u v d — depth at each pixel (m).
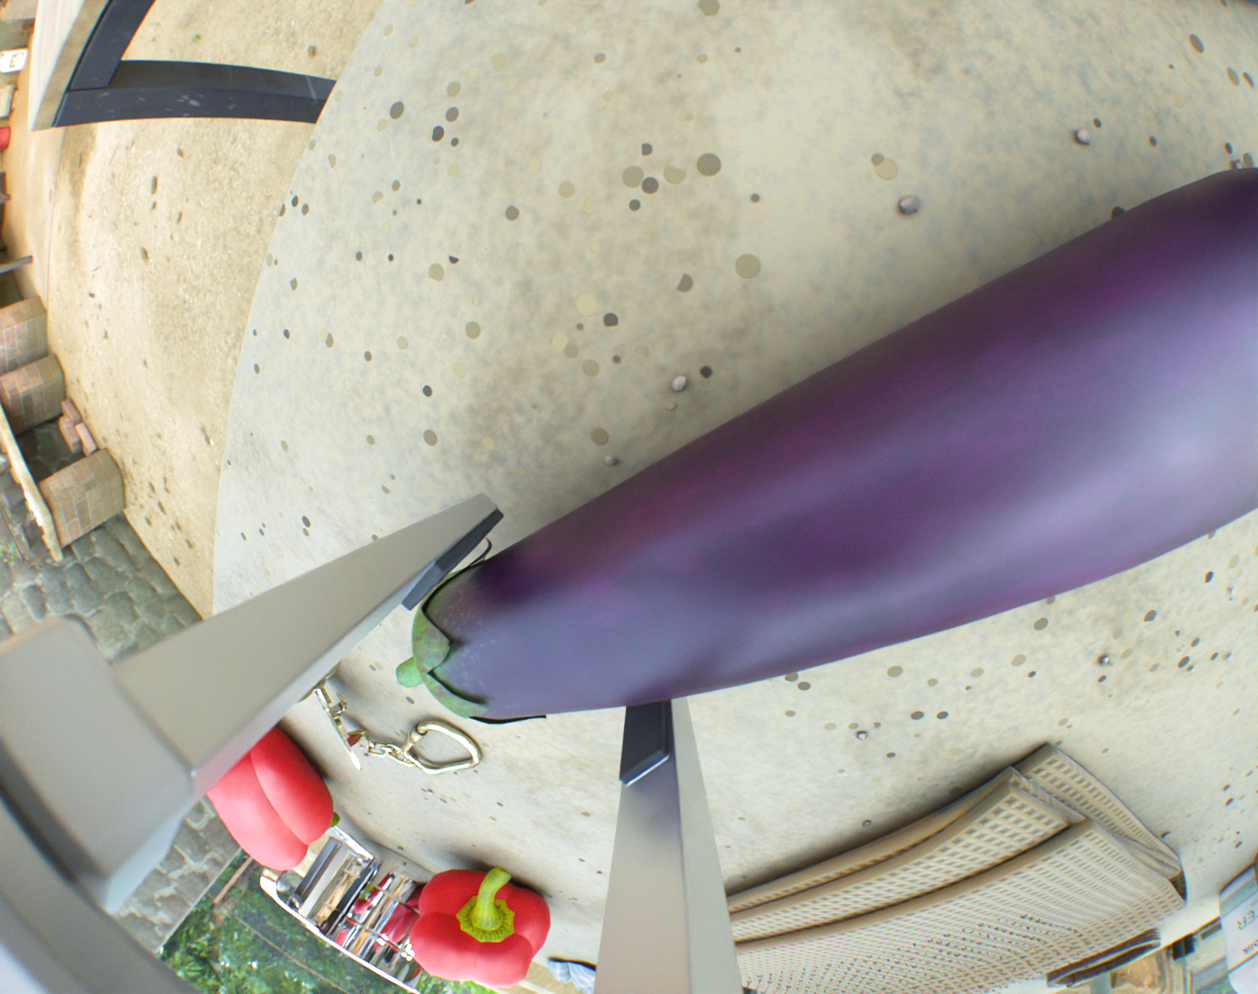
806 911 0.137
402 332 0.106
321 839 1.206
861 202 0.069
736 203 0.076
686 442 0.097
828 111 0.064
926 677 0.102
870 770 0.120
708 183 0.075
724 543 0.061
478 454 0.113
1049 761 0.095
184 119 0.950
